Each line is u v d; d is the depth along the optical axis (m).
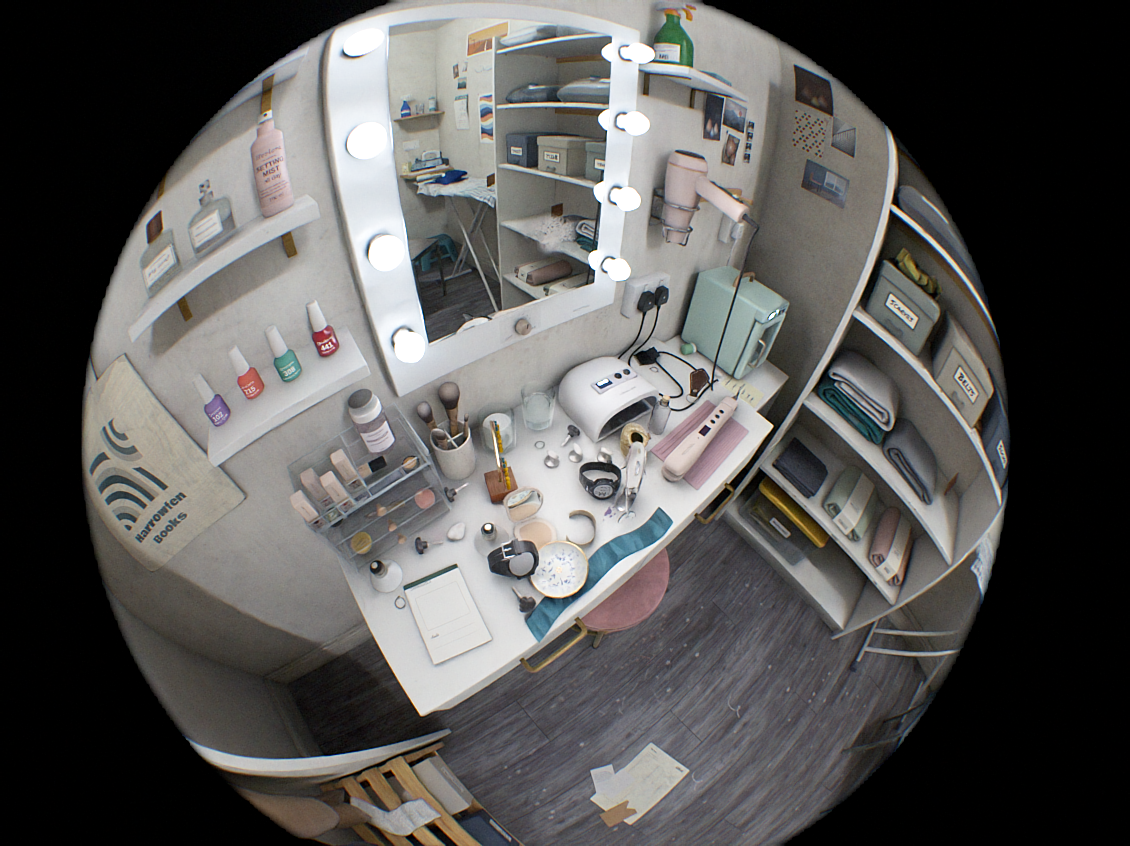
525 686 1.079
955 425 0.631
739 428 0.816
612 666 1.124
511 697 1.052
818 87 0.405
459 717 0.994
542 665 0.575
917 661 0.838
